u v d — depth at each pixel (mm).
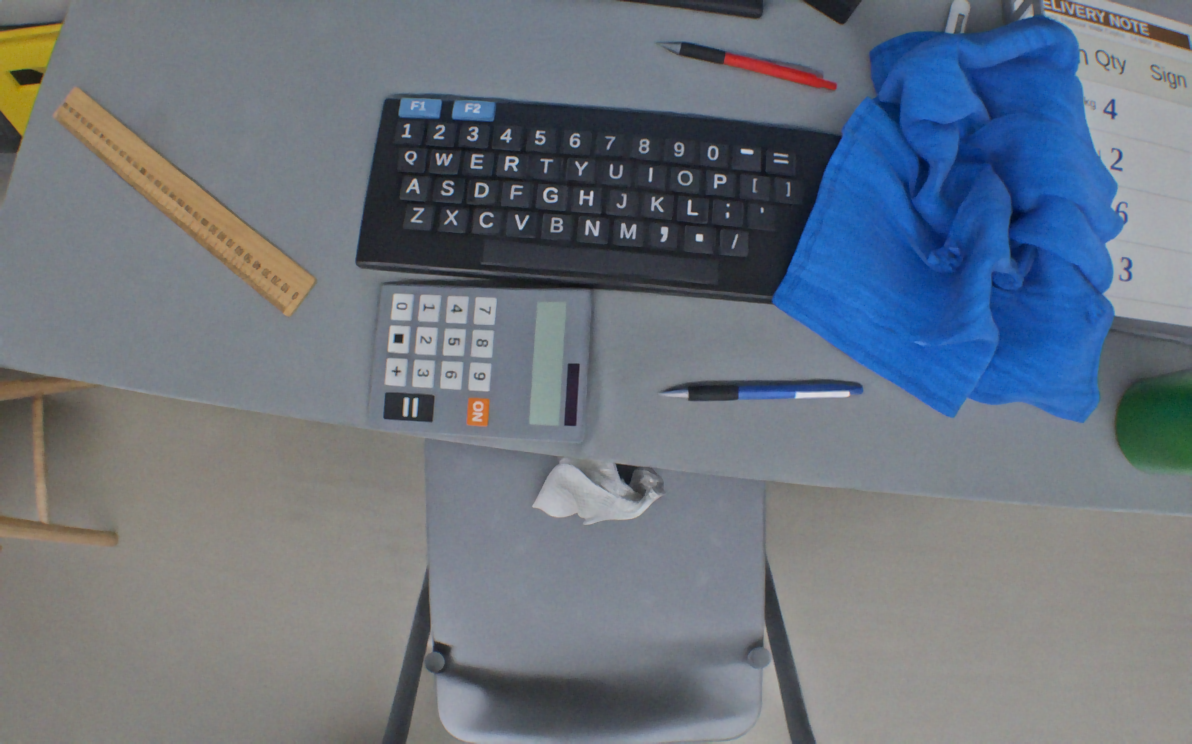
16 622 1149
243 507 1191
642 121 497
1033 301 443
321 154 507
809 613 1175
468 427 467
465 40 521
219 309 490
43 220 500
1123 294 493
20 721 1119
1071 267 429
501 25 523
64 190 503
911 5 531
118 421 1210
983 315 427
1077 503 474
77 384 1142
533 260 478
